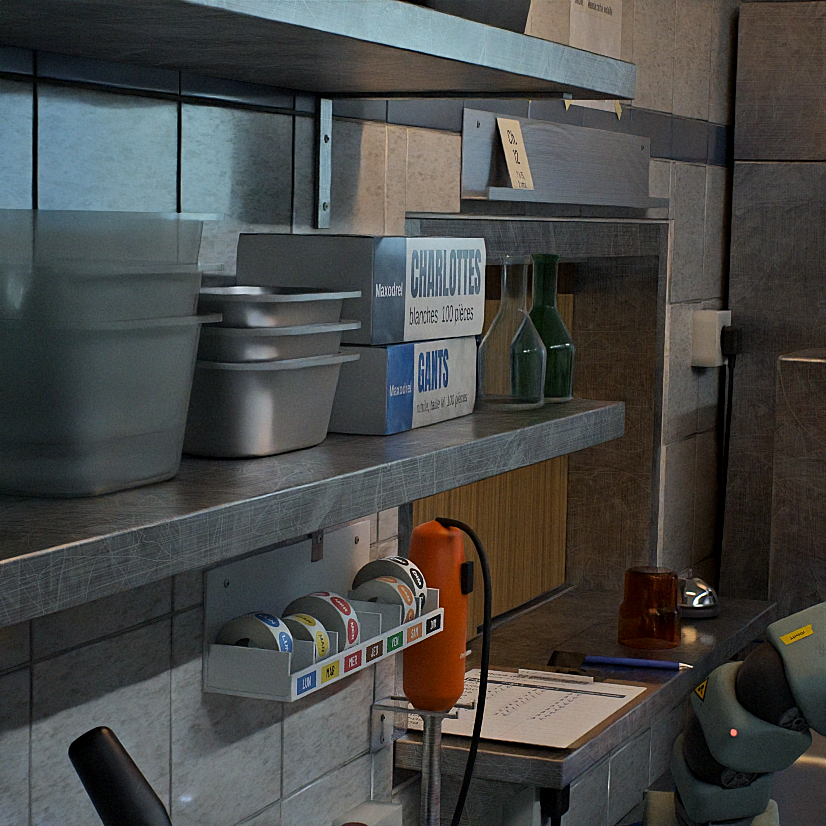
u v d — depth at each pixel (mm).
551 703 2244
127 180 1528
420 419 1574
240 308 1320
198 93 1621
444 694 1983
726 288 3244
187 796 1671
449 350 1630
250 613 1693
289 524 1217
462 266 1634
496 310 2654
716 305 3190
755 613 2812
